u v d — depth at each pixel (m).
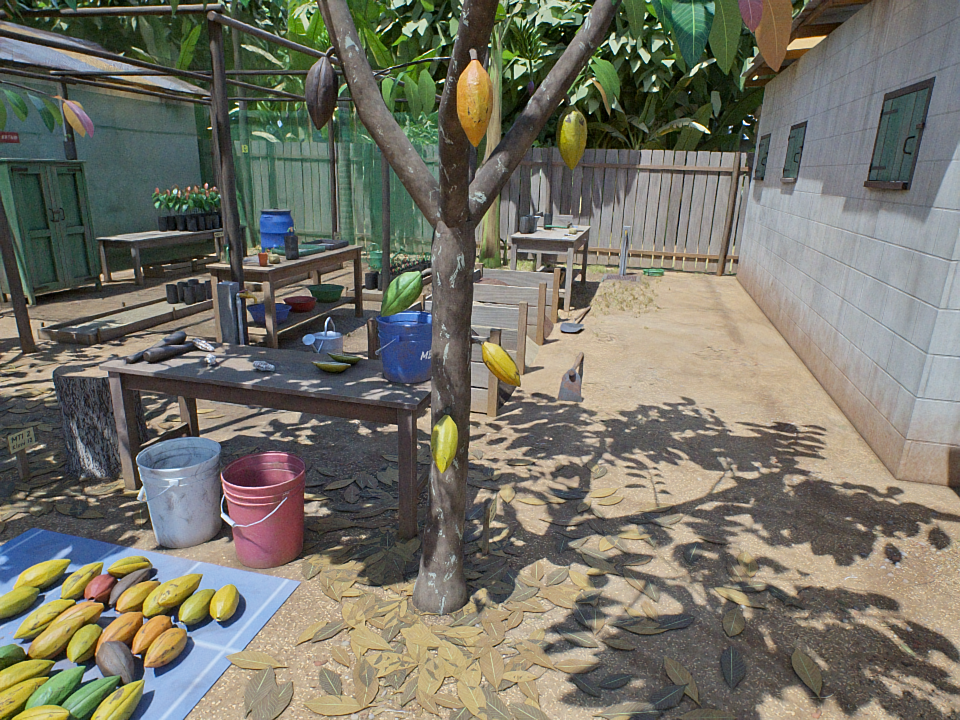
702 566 2.540
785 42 1.319
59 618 2.027
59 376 2.981
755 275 8.074
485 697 1.870
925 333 3.167
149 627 1.992
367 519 2.799
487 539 2.548
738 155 9.320
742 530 2.807
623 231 9.451
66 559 2.339
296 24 15.321
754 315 7.169
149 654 1.897
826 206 5.178
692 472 3.339
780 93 7.702
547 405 4.224
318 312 5.761
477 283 6.186
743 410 4.247
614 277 9.425
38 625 2.023
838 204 4.855
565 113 1.848
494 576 2.426
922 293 3.249
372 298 7.271
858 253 4.283
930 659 2.083
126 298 7.010
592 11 1.763
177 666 1.950
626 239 9.456
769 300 7.041
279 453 2.596
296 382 2.653
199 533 2.562
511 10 13.338
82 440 3.050
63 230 6.795
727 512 2.953
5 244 4.715
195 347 3.056
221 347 3.112
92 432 3.045
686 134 13.613
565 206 10.233
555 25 12.603
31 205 6.459
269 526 2.376
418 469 3.269
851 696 1.924
